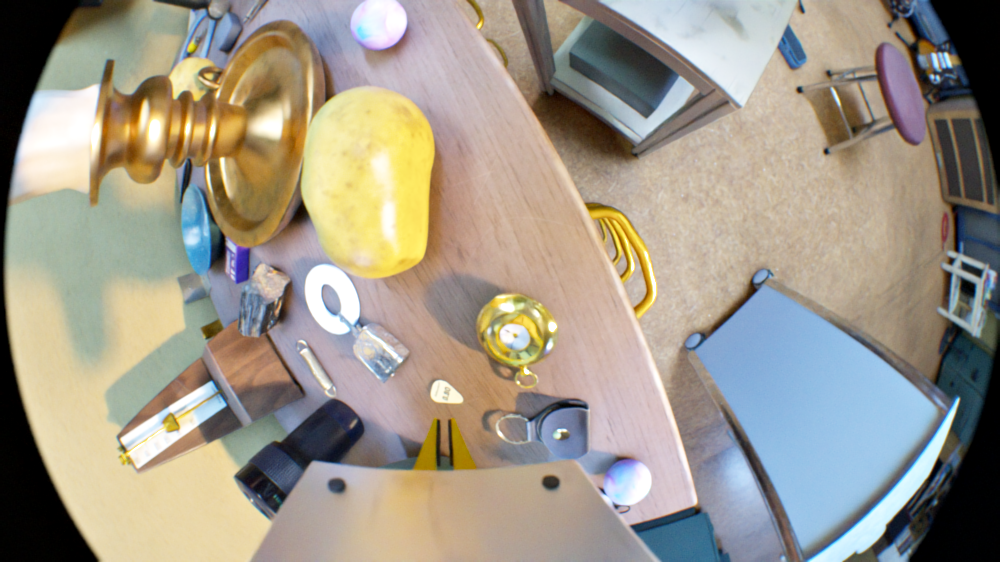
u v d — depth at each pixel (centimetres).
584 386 18.0
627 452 18.6
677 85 64.3
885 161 50.4
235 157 16.1
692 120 39.9
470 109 15.6
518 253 17.0
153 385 16.3
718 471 103.6
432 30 14.8
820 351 41.2
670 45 25.8
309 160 10.2
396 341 20.0
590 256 16.1
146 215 20.8
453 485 7.6
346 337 21.9
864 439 18.4
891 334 62.0
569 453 18.6
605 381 17.6
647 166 85.2
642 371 16.9
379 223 11.4
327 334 22.4
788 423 38.1
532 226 16.4
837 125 58.4
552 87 76.2
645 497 19.4
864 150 55.1
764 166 73.9
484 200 16.7
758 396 50.8
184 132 10.0
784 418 39.9
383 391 22.4
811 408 34.9
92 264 11.1
